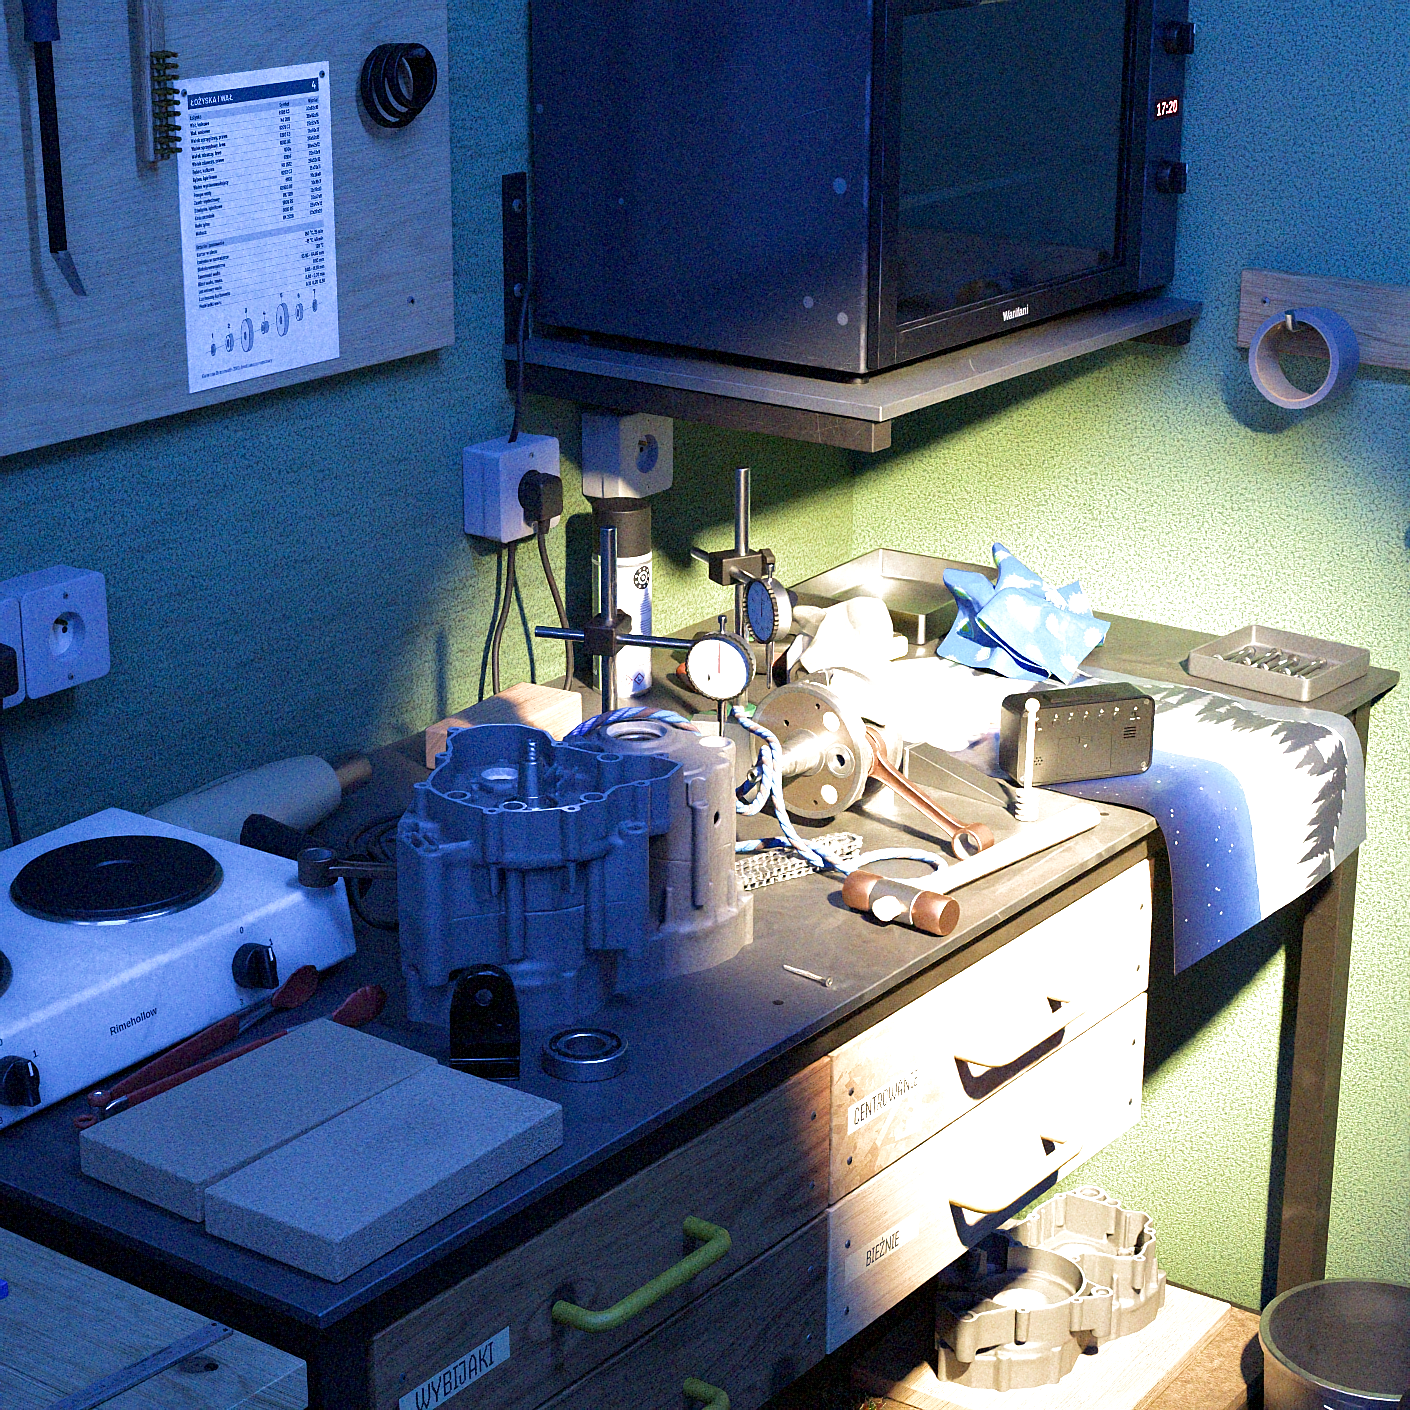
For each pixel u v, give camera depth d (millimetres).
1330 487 3004
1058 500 3201
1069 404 3162
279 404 2583
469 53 2694
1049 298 2827
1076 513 3192
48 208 2258
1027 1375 3045
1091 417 3150
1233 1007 3234
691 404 2697
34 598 2330
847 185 2572
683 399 2701
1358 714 2985
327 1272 1833
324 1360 1843
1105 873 2592
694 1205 2155
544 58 2736
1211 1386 3099
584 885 2167
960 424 3252
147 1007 2115
